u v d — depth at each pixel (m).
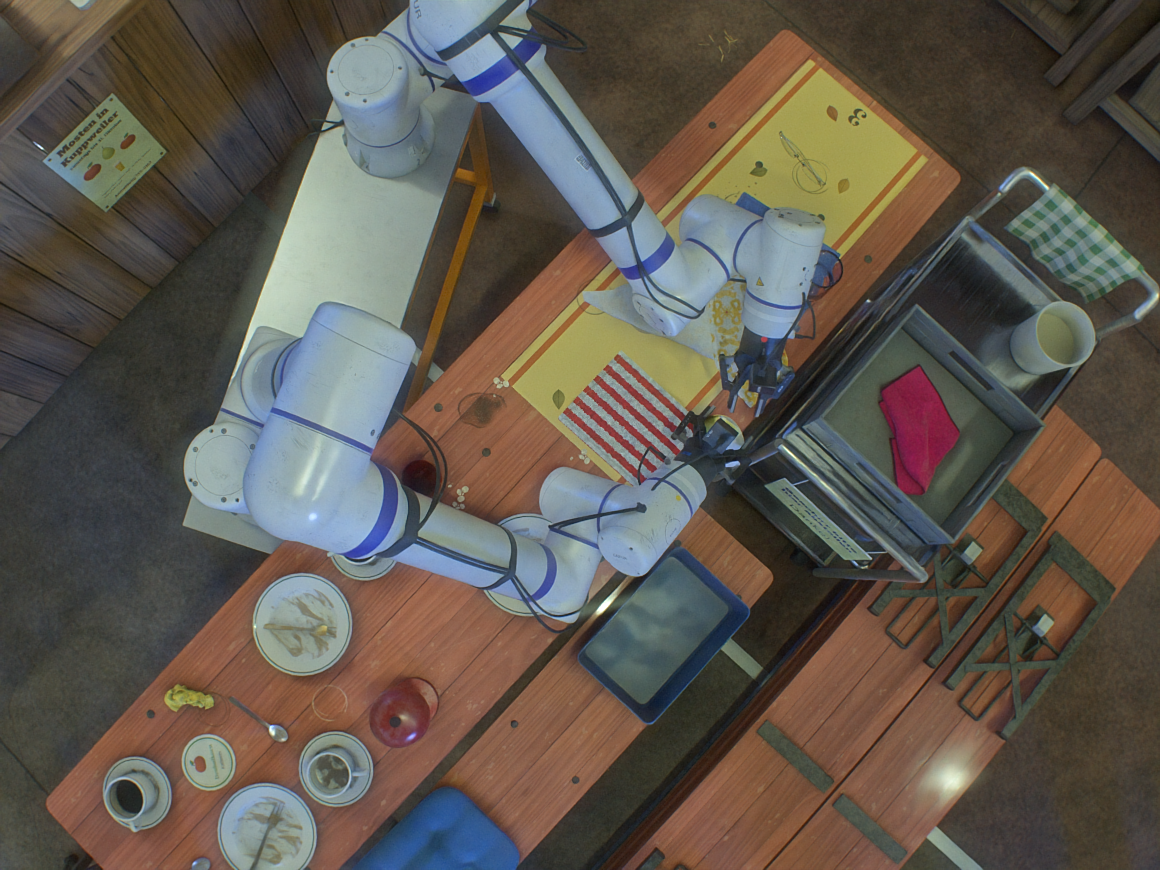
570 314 1.731
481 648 1.637
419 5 1.133
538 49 1.190
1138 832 2.319
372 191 1.908
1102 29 2.342
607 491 1.467
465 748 2.347
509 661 1.634
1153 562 2.436
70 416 2.467
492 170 2.587
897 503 1.630
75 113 1.756
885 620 2.067
